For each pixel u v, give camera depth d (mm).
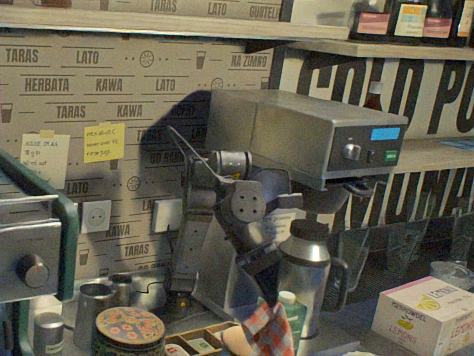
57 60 1391
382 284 1829
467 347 1514
